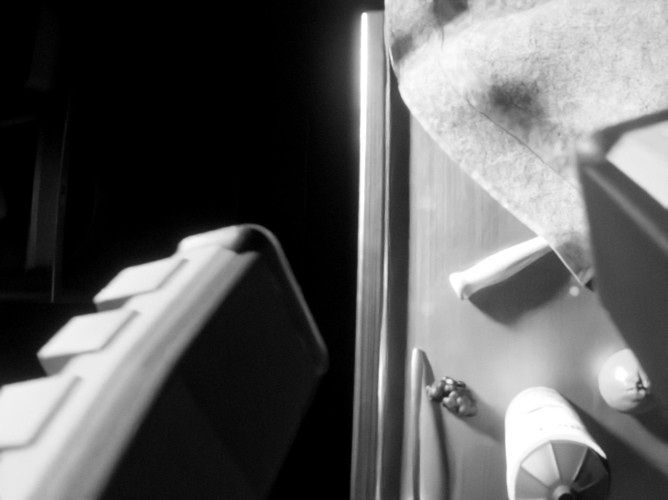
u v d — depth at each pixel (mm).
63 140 1387
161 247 1613
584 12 377
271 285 63
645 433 449
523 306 494
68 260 1552
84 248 1601
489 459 493
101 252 1683
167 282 60
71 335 55
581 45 387
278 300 64
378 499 511
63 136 1388
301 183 1489
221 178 1565
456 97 487
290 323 66
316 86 1495
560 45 399
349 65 1471
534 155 490
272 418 58
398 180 538
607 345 467
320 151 1478
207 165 1583
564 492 271
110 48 1650
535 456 295
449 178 523
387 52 538
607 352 467
